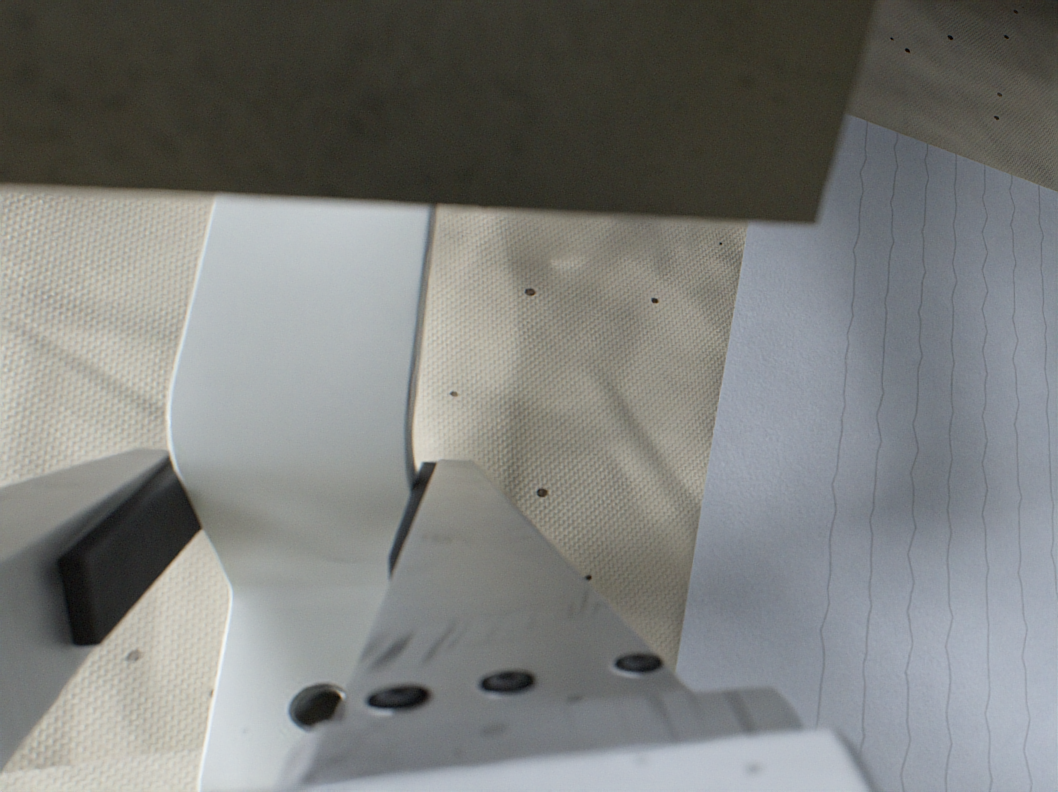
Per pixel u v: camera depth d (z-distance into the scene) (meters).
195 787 0.105
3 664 0.068
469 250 0.149
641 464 0.147
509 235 0.153
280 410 0.095
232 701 0.105
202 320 0.095
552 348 0.148
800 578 0.150
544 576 0.081
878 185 0.197
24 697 0.071
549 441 0.142
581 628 0.072
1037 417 0.189
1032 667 0.161
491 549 0.086
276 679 0.108
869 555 0.157
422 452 0.133
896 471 0.167
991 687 0.156
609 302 0.156
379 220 0.108
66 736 0.103
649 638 0.136
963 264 0.198
